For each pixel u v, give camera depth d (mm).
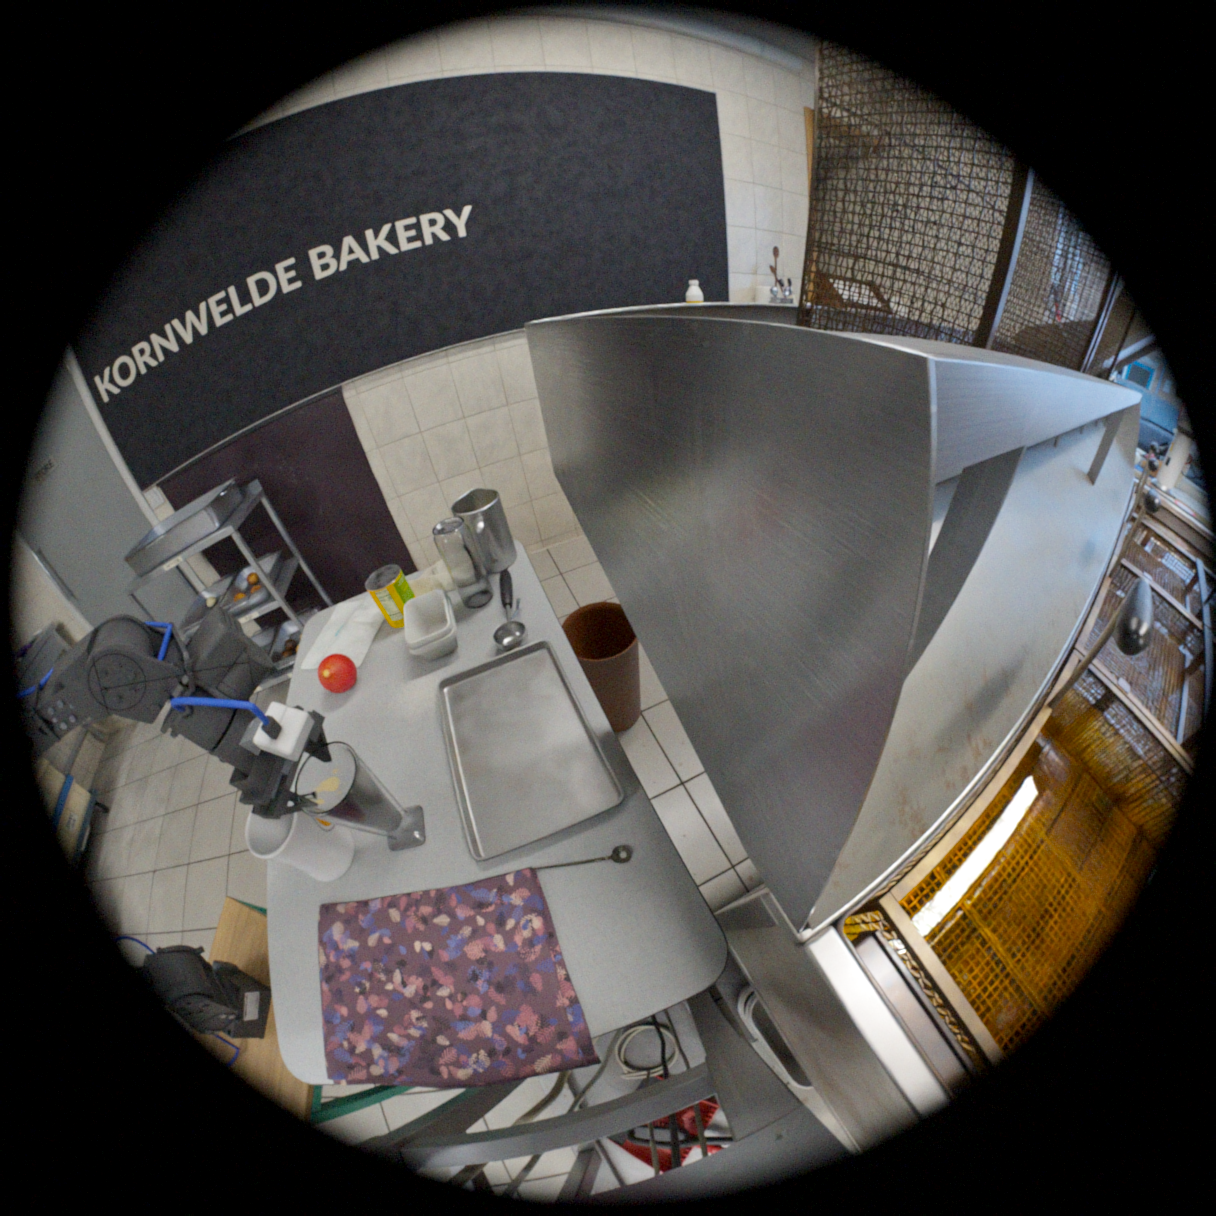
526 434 1720
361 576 1757
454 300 1212
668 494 168
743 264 1524
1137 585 141
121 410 742
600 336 165
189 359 827
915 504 64
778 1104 104
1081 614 320
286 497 1370
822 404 76
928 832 215
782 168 1196
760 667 147
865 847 192
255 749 240
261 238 720
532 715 532
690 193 1201
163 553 869
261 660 266
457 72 589
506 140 849
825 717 116
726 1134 350
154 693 177
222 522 979
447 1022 244
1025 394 72
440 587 763
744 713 173
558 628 657
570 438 279
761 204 1320
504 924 327
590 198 1115
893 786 205
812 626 109
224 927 347
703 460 132
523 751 491
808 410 81
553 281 1308
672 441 147
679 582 193
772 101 917
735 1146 80
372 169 747
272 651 1389
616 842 395
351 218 840
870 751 98
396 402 1382
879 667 88
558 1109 417
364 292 1043
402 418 1434
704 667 200
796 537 103
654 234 1297
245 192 571
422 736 521
